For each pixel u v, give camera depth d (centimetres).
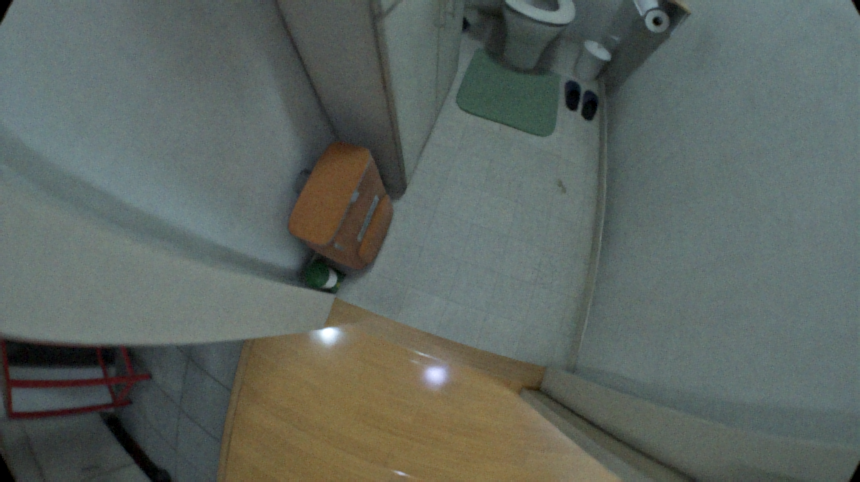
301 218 61.5
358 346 89.1
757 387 18.1
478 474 75.8
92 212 16.9
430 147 111.0
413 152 90.9
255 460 73.2
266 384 83.4
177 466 65.4
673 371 40.1
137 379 67.6
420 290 95.0
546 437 79.6
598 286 87.0
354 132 74.2
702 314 37.8
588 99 115.7
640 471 24.2
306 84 55.8
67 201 12.4
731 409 21.4
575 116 118.9
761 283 24.2
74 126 10.8
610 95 110.4
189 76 26.1
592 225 102.7
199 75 27.9
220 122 36.6
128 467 43.5
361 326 91.1
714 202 40.7
